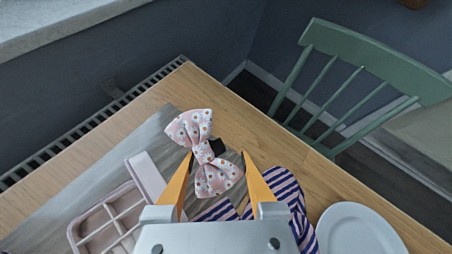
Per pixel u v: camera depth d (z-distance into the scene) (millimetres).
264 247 100
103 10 342
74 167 299
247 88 1422
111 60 452
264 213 124
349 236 334
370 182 1269
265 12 1105
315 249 296
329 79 1167
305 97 632
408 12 774
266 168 367
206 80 436
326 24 462
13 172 383
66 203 275
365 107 1159
